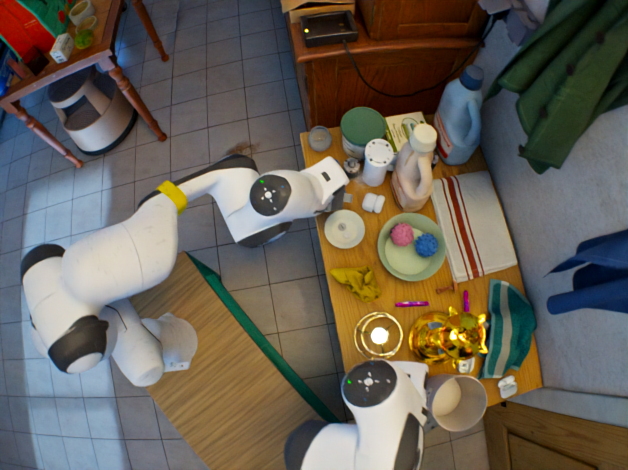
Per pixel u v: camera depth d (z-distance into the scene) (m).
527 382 0.900
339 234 1.016
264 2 2.064
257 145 1.767
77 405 1.415
